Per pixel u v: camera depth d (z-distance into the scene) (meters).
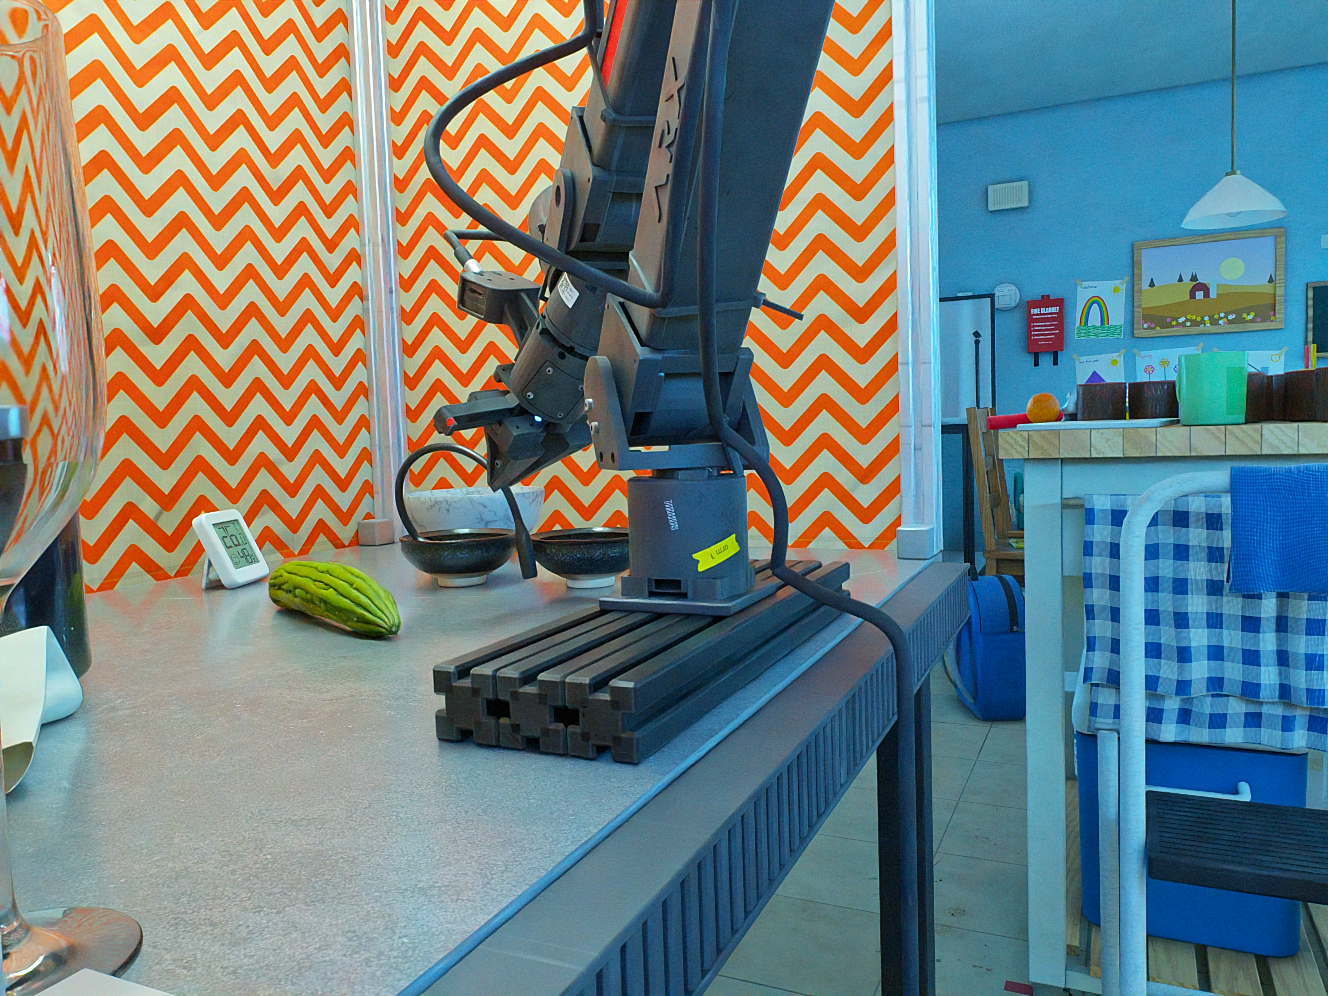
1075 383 4.925
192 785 0.347
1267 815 1.115
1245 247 4.562
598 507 1.027
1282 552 1.079
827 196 0.902
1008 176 4.986
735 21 0.376
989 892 1.909
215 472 0.919
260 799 0.331
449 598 0.720
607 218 0.551
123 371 0.834
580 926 0.245
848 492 0.914
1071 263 4.891
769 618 0.480
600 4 0.605
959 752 2.708
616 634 0.437
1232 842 1.052
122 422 0.833
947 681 3.436
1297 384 1.363
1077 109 4.828
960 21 3.781
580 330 0.614
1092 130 4.806
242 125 0.949
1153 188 4.712
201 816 0.318
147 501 0.855
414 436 1.120
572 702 0.358
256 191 0.965
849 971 1.653
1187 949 1.466
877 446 0.900
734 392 0.492
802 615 0.549
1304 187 4.453
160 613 0.700
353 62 1.080
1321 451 1.233
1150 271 4.737
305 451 1.022
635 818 0.311
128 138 0.839
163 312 0.870
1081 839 1.555
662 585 0.494
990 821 2.242
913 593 0.691
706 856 0.294
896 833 0.868
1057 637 1.417
